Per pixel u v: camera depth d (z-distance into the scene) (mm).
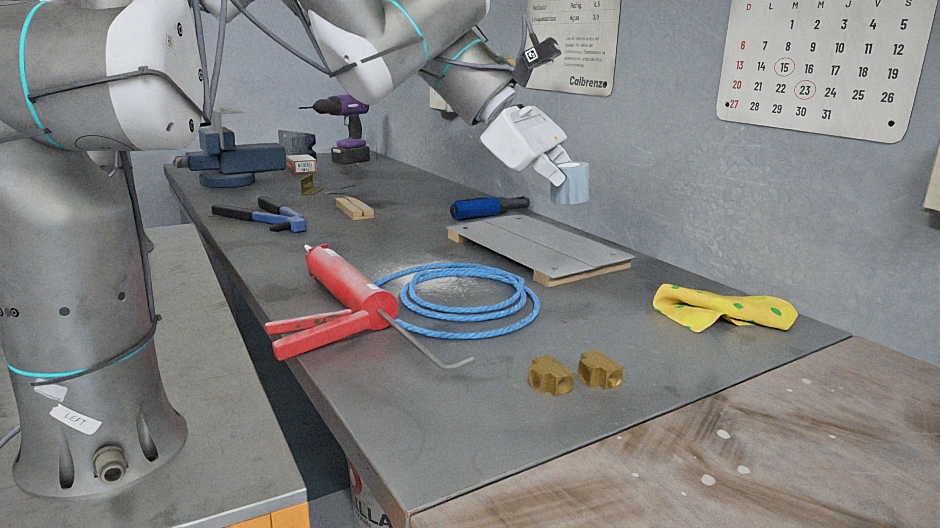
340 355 781
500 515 519
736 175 1012
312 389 729
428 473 569
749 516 523
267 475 586
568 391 708
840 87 844
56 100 449
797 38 885
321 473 1578
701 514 525
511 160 785
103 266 518
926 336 801
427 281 1034
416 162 2017
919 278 798
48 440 539
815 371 770
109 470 542
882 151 814
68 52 441
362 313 812
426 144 1937
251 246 1187
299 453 1525
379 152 2264
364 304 825
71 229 492
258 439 639
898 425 658
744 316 895
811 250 921
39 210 477
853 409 687
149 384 586
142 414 578
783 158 937
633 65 1165
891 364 791
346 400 682
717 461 594
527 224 1295
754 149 977
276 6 2085
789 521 518
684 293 924
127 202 545
